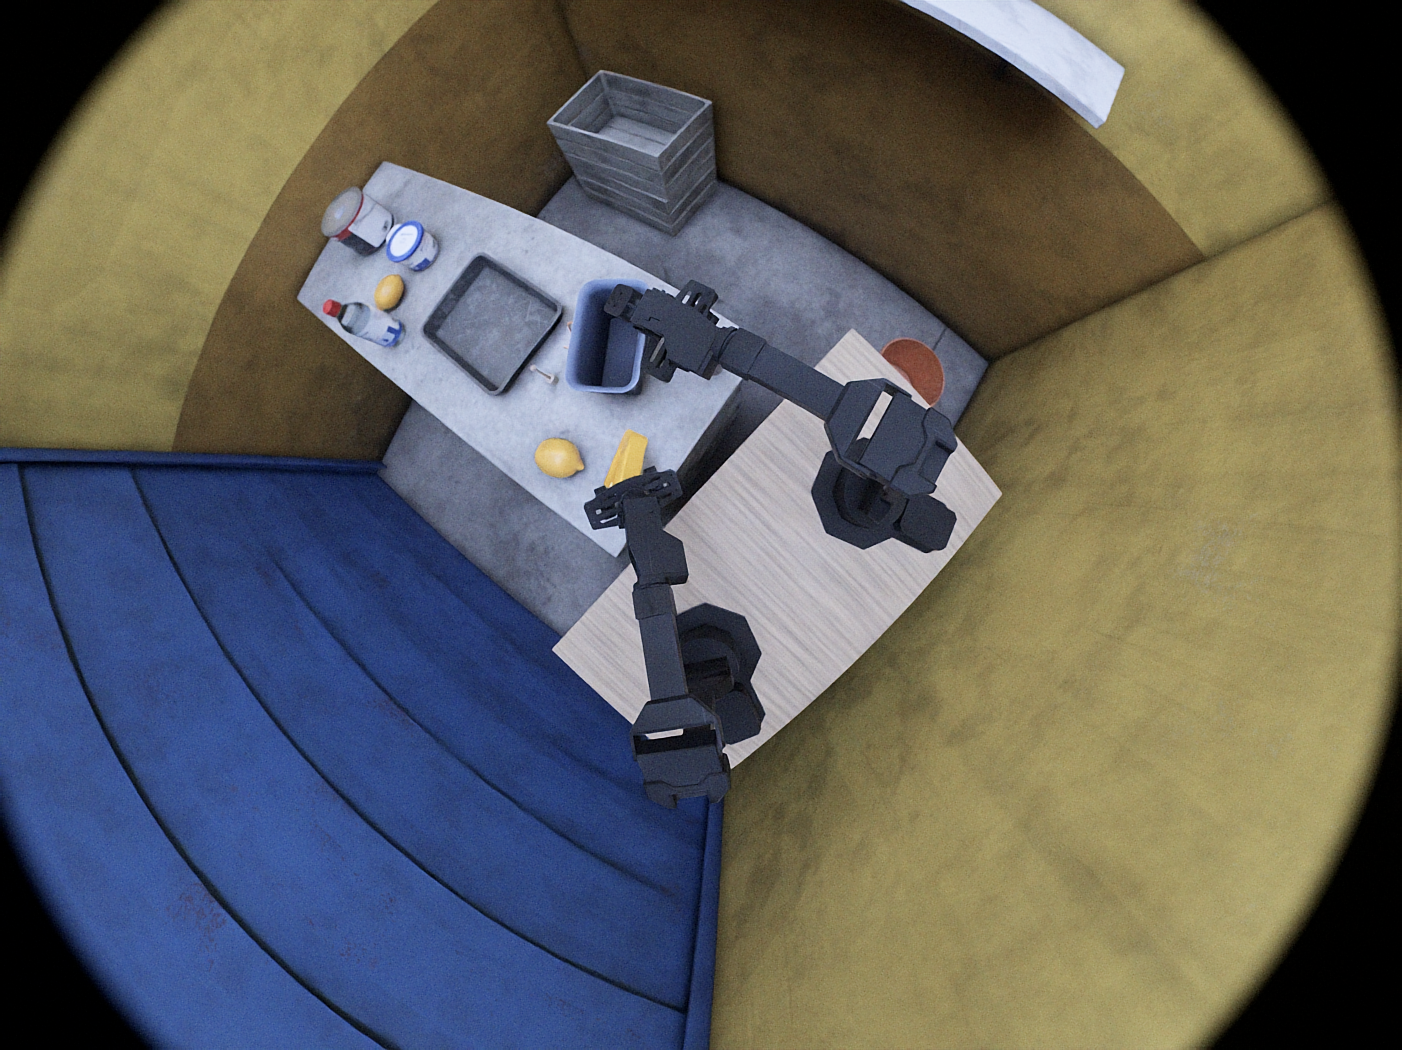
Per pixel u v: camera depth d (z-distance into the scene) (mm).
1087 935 218
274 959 269
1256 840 128
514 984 468
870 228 1317
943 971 326
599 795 1100
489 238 855
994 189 777
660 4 721
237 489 988
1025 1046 174
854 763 886
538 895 686
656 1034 485
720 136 1273
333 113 622
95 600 386
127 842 220
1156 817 238
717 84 994
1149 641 374
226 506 891
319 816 515
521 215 842
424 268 873
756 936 673
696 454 1257
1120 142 403
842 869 652
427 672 1083
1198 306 442
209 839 328
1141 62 246
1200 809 196
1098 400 717
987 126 616
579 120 1207
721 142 1307
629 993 554
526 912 632
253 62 362
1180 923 146
